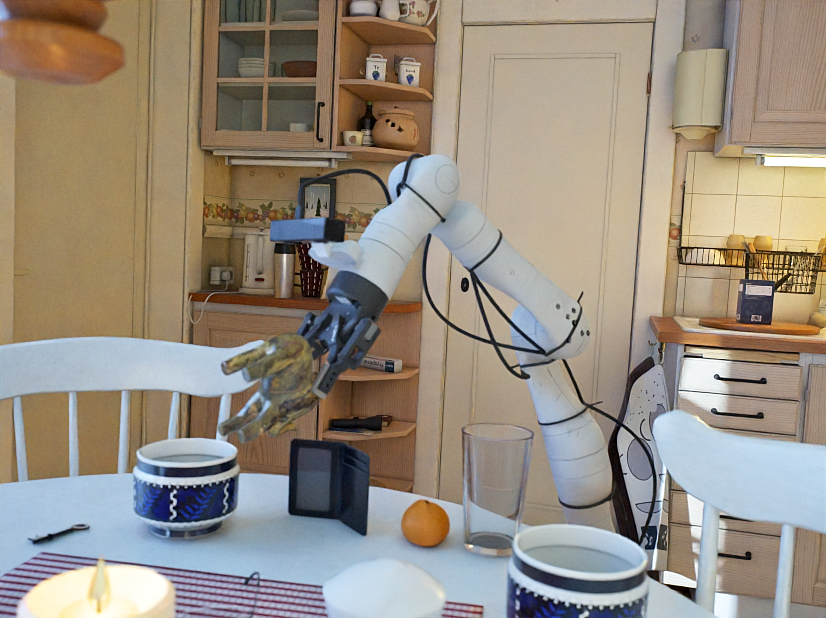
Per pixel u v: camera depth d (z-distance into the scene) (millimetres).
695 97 2653
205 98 2984
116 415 2933
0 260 2086
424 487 3195
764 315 2490
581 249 3003
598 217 2980
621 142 2941
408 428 3073
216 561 896
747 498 900
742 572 2341
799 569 2301
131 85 2884
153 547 927
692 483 950
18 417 1347
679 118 2692
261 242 3015
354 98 3024
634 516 2476
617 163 2950
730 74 2550
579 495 1213
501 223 3072
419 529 957
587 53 2950
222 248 3300
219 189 3241
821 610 2340
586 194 2985
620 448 2446
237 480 986
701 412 2340
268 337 2971
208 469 940
